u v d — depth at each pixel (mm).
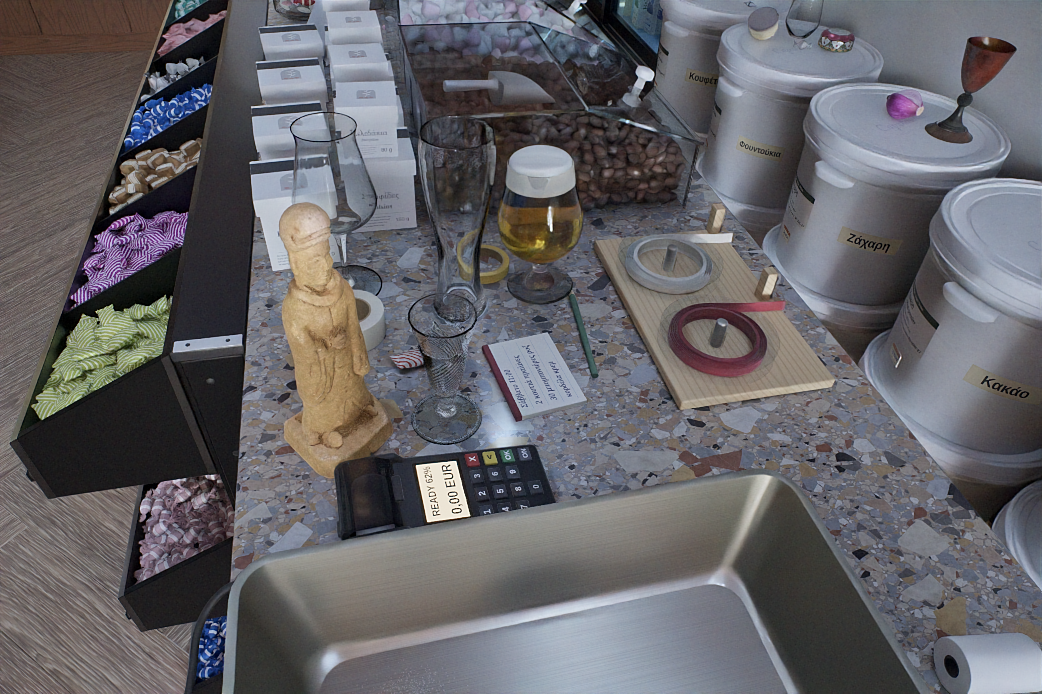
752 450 664
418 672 396
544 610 424
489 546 397
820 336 790
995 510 1521
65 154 2857
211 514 1076
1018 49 1541
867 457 665
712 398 693
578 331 776
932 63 1769
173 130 1210
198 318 774
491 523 390
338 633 398
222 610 1082
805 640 397
